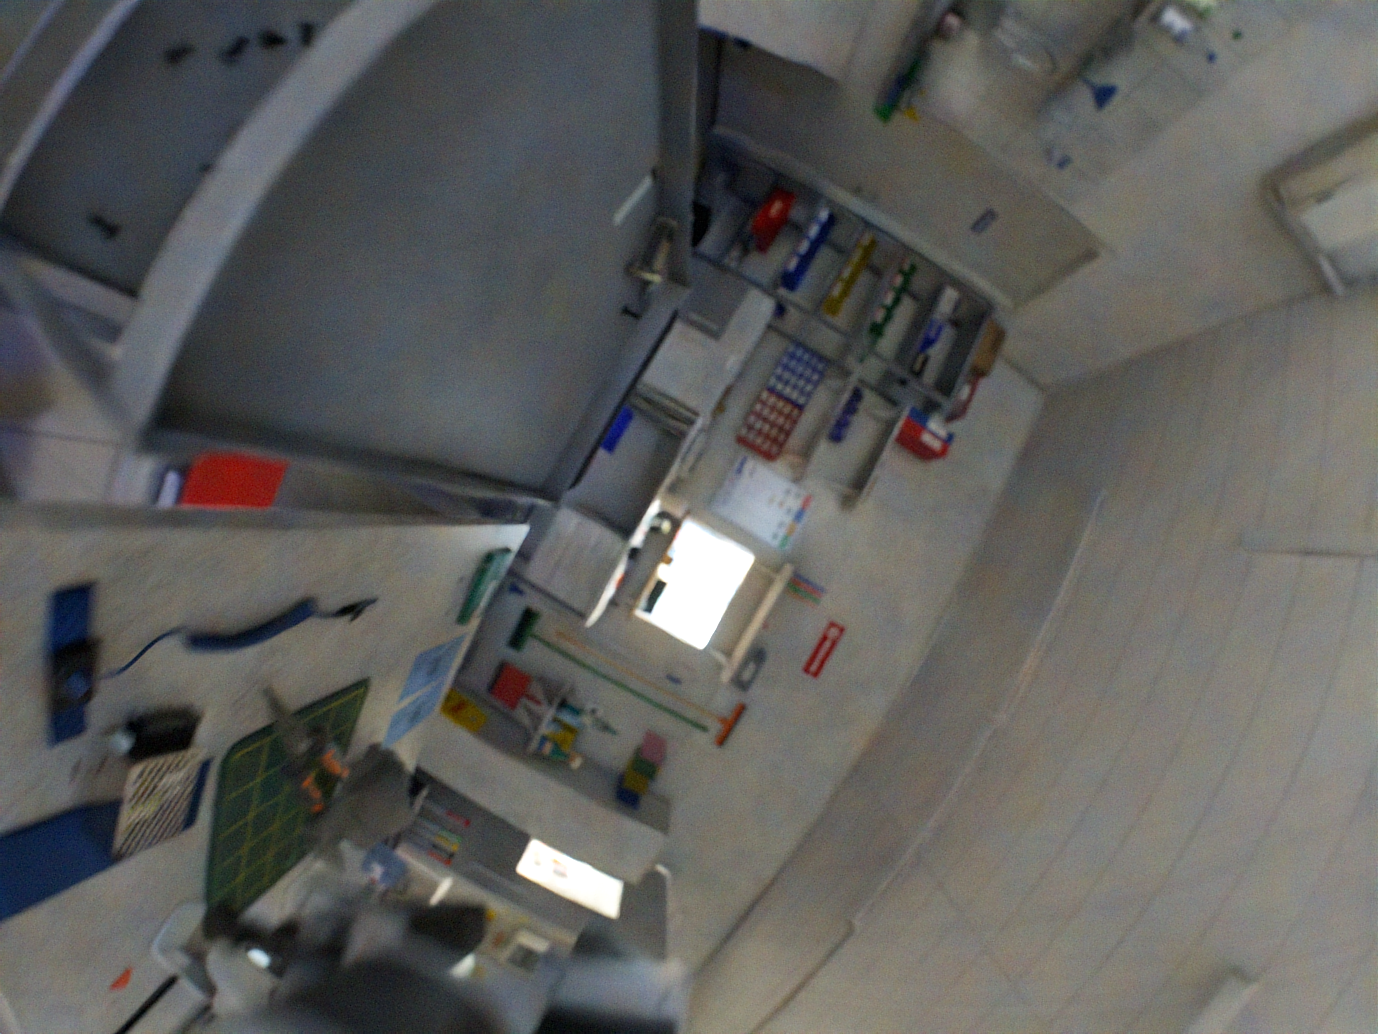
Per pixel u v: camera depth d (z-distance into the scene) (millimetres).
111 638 140
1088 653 1656
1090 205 1470
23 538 85
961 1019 1134
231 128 246
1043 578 2158
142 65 136
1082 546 1935
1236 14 460
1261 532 1035
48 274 294
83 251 181
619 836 2412
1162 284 1535
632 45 263
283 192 133
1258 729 834
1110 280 1740
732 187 2658
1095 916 998
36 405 354
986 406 2859
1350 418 781
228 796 264
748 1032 1930
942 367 2810
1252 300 1220
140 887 171
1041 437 2718
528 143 254
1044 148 1369
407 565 444
